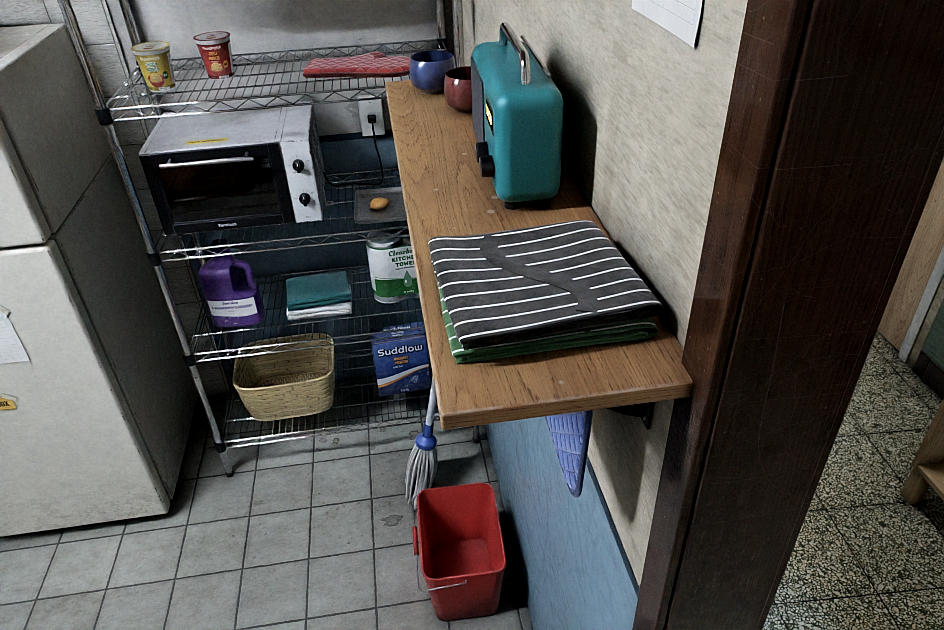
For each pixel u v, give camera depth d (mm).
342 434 2568
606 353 660
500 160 856
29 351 1820
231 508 2307
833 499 2250
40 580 2110
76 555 2178
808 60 432
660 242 692
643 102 693
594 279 706
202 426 2628
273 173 1877
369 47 2103
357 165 2312
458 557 2118
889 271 543
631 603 940
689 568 743
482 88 908
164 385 2346
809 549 2103
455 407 607
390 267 2214
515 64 904
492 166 873
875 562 2059
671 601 783
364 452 2491
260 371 2560
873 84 448
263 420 2404
